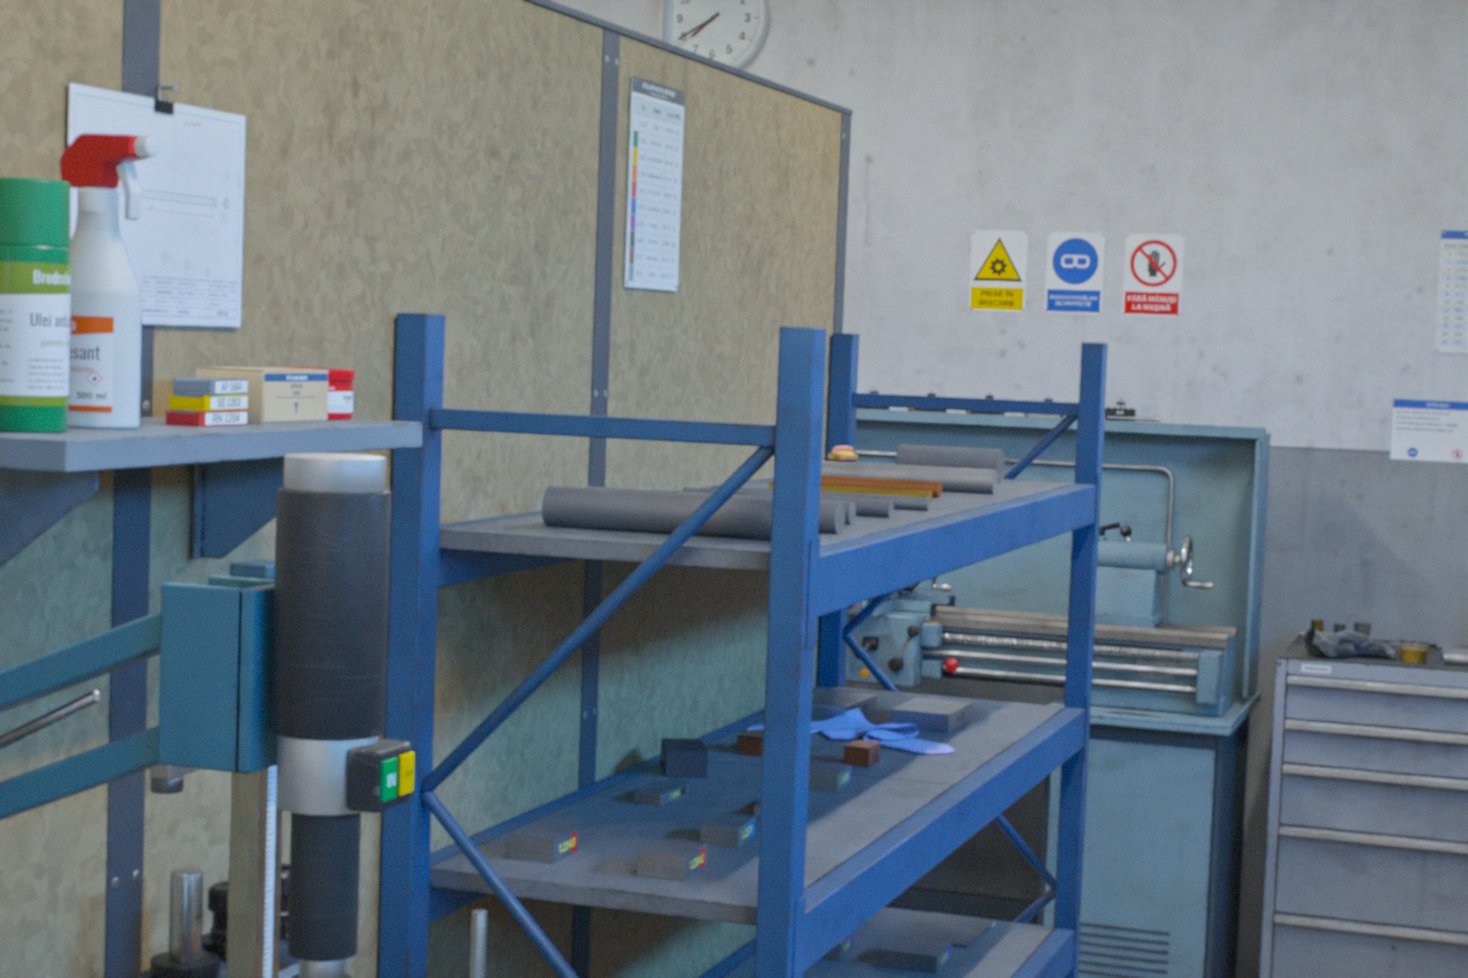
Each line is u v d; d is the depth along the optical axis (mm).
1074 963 4263
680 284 3598
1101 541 5632
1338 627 5797
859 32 6235
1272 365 5936
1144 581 5573
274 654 1407
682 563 2672
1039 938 4183
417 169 2753
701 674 3792
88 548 2175
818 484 2603
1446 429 5808
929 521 3188
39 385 1876
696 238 3653
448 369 2861
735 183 3809
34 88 2059
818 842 3018
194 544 2328
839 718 3952
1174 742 5375
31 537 1931
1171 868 5377
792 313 4132
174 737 1424
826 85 6272
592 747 3365
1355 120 5839
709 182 3693
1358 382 5870
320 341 2561
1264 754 5994
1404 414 5838
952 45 6157
